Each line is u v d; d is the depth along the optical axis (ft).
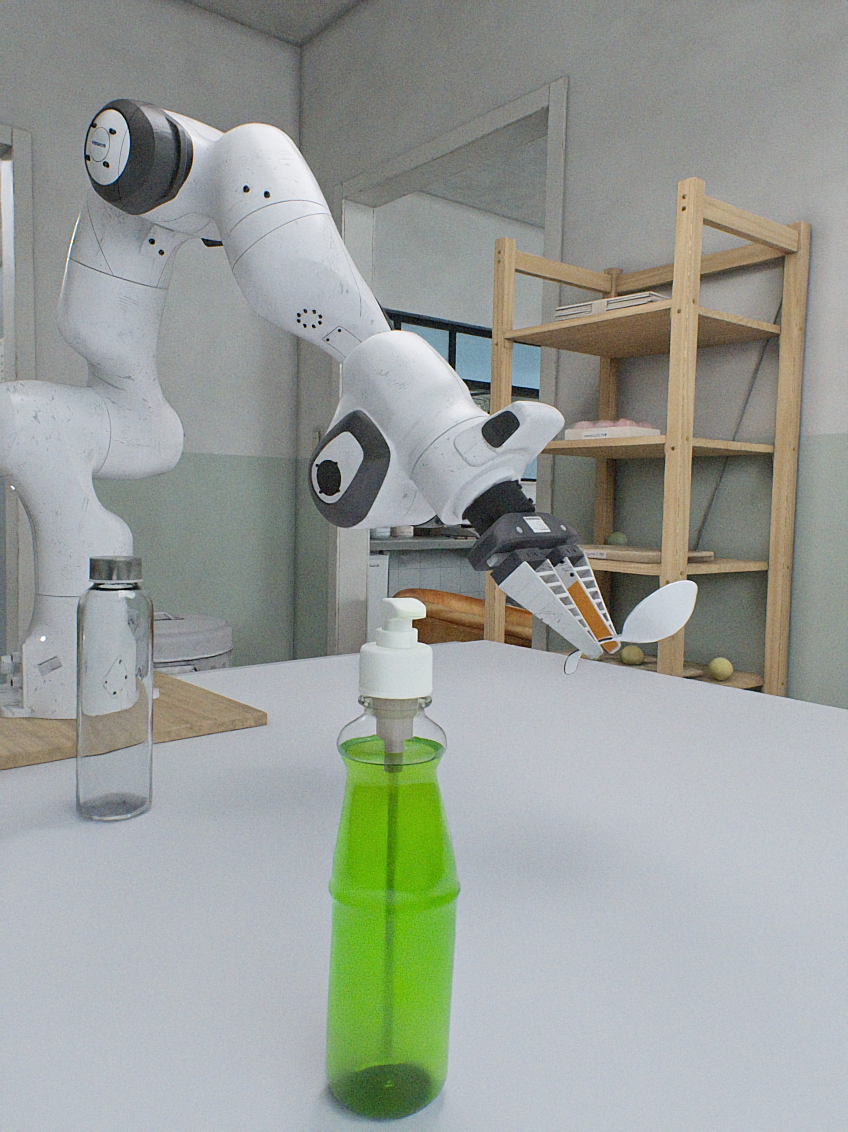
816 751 3.358
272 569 11.022
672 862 2.279
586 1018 1.585
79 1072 1.414
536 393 18.118
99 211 3.135
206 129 2.964
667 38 6.757
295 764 3.031
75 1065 1.431
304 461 10.965
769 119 6.130
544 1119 1.328
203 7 10.016
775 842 2.436
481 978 1.705
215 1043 1.491
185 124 2.861
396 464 2.512
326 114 10.412
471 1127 1.307
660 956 1.807
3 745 3.014
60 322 3.275
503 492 2.381
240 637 10.806
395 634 1.309
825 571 5.871
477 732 3.502
